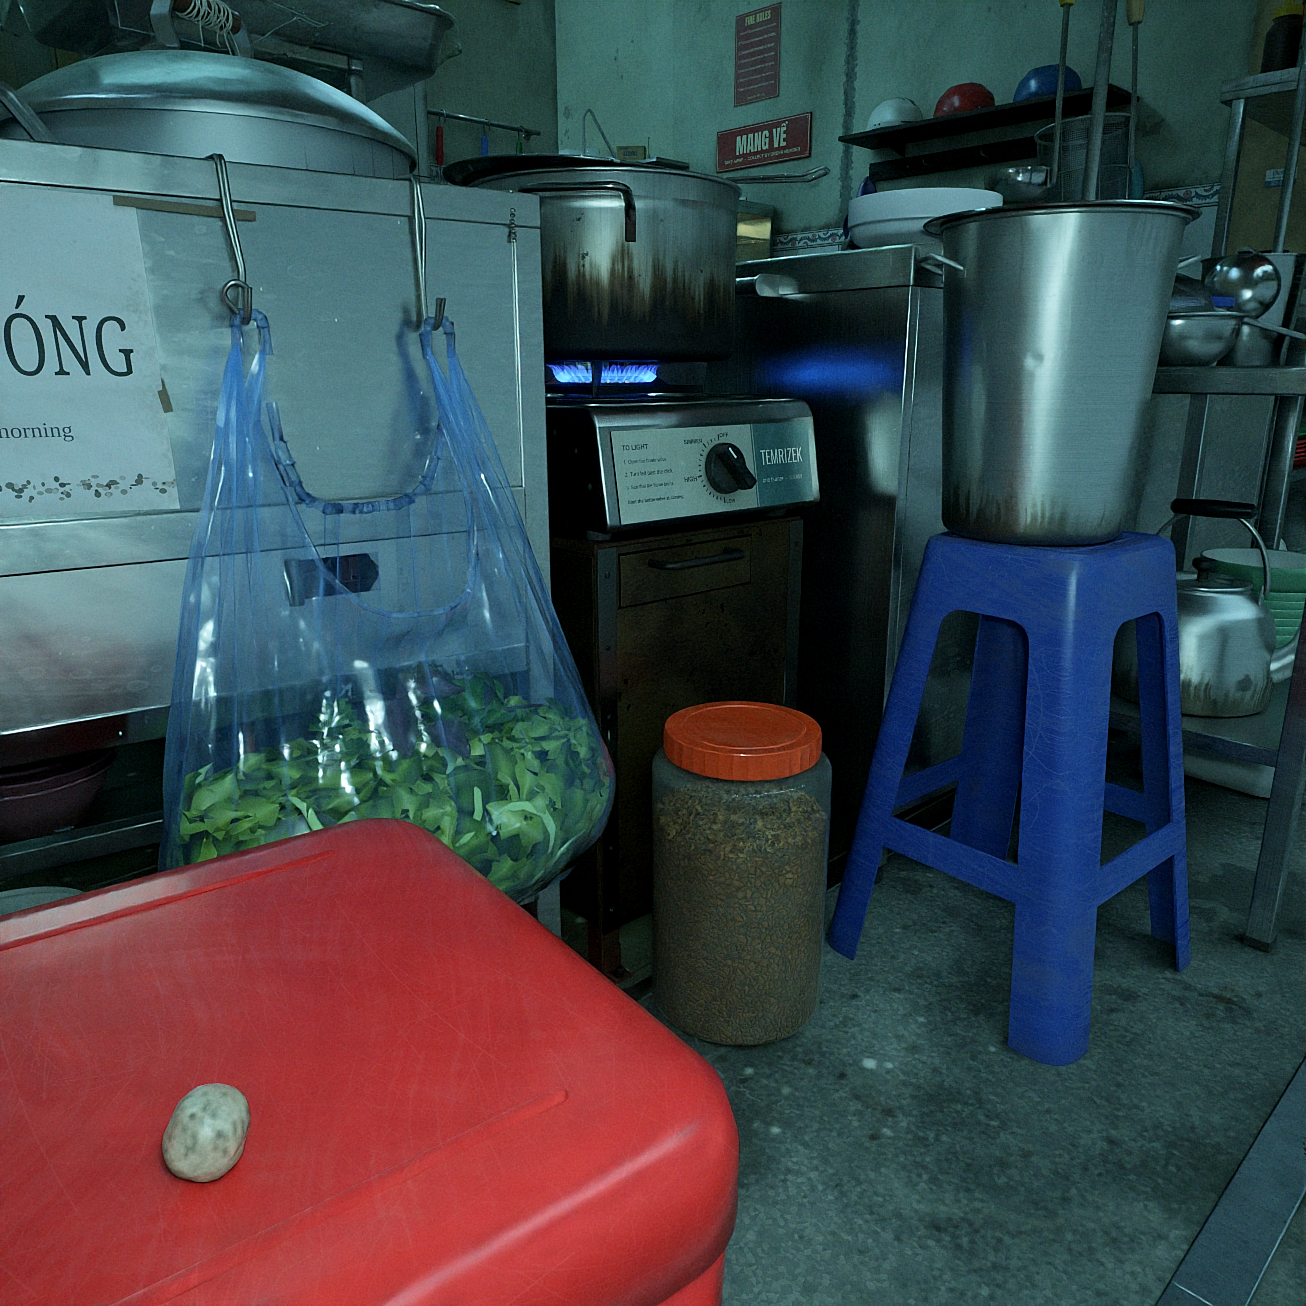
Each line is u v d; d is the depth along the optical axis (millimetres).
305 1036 401
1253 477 1707
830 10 4688
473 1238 310
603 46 5756
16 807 1321
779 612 1121
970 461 929
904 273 1013
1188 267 3817
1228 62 3602
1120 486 909
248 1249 302
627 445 915
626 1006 422
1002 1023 977
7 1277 295
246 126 685
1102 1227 745
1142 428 911
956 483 952
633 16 5554
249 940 469
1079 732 885
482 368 787
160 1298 287
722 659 1075
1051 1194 775
